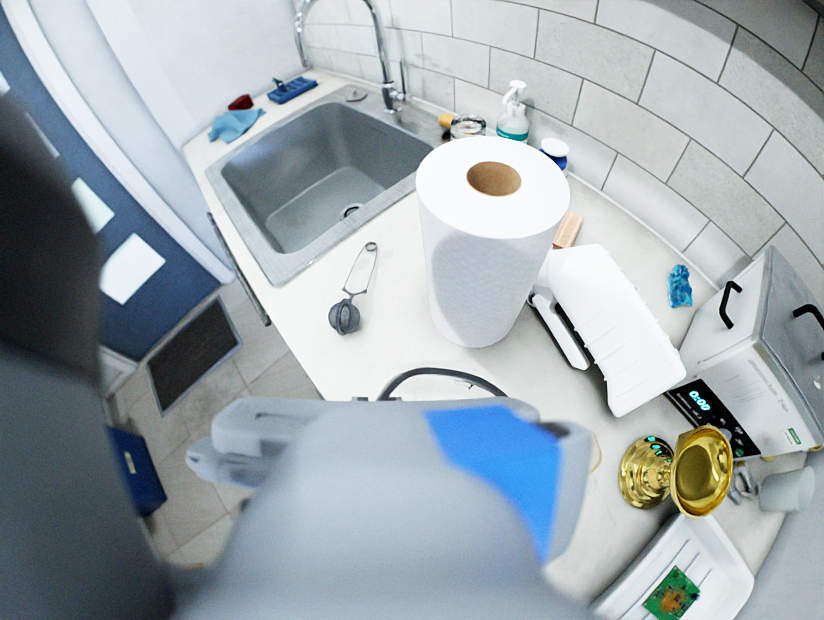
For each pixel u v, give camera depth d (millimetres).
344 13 635
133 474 978
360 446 70
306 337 435
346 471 58
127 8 374
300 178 925
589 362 351
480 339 368
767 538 149
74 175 695
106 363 1250
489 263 223
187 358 1455
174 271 1364
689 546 209
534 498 67
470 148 243
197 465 111
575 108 422
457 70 556
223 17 624
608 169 452
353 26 659
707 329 283
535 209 203
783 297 164
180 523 1026
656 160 359
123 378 1406
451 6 429
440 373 255
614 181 458
